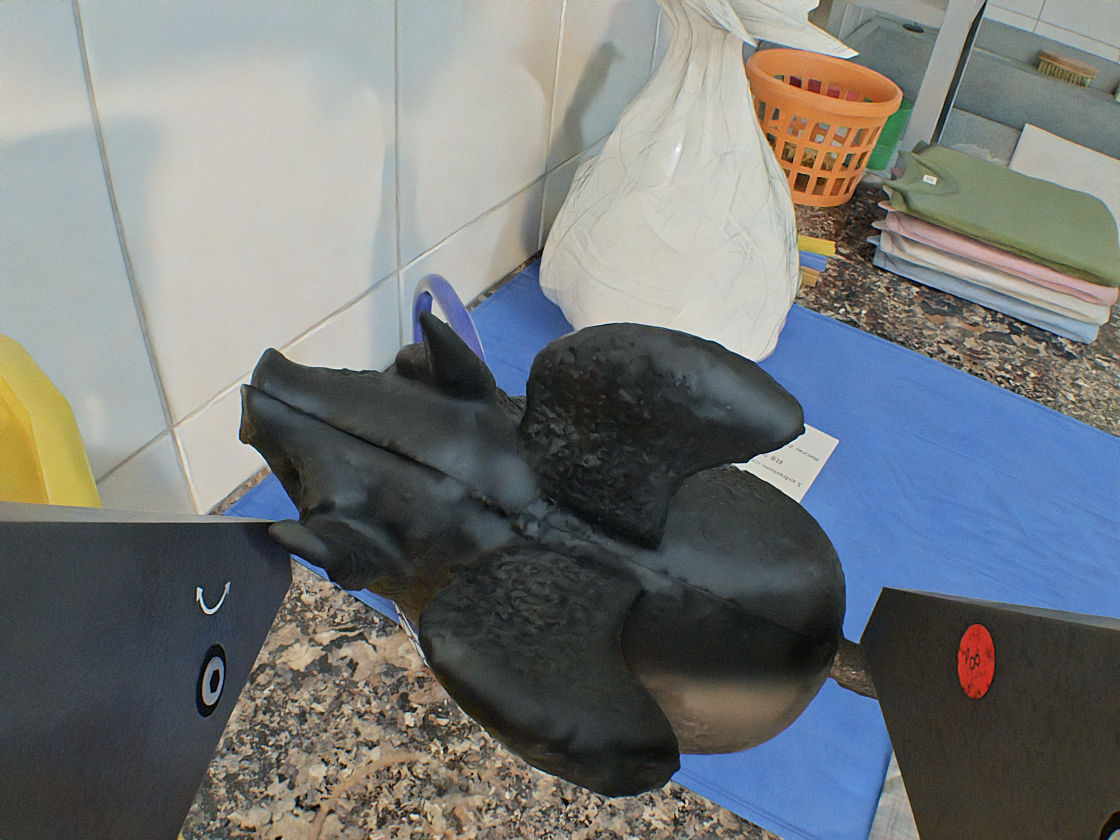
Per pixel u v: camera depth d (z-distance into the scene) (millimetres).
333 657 419
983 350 703
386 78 469
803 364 653
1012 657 76
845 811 378
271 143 411
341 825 353
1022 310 737
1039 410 642
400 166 519
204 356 432
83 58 296
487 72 559
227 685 93
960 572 502
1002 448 600
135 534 68
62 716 57
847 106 780
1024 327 743
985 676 80
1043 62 1643
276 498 493
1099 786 59
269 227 436
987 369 681
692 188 527
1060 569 511
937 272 772
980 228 718
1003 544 524
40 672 54
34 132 290
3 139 279
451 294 319
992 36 1715
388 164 507
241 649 97
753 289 556
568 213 581
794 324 695
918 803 90
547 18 597
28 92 280
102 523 62
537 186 701
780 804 379
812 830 370
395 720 396
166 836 77
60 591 57
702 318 555
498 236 677
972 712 82
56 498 138
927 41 1718
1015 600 488
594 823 367
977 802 77
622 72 756
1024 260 722
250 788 360
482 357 307
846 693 429
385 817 359
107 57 304
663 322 558
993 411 634
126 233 353
